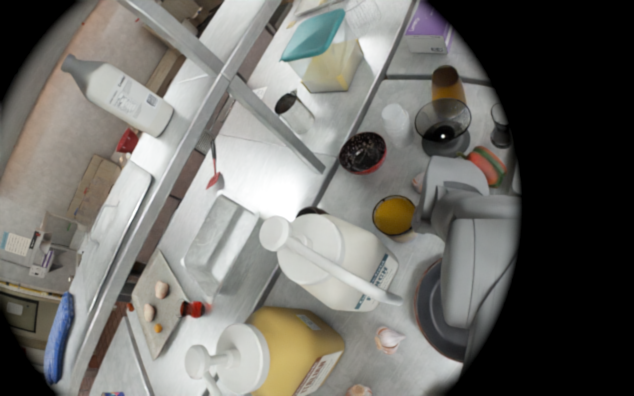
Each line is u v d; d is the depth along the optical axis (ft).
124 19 7.771
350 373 1.556
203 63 1.332
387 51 2.309
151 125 1.650
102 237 1.758
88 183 8.421
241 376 1.164
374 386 1.422
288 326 1.391
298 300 2.046
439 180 0.947
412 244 1.601
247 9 1.550
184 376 2.621
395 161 1.892
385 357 1.453
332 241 1.109
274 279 2.371
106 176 8.731
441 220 0.736
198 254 2.980
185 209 3.983
